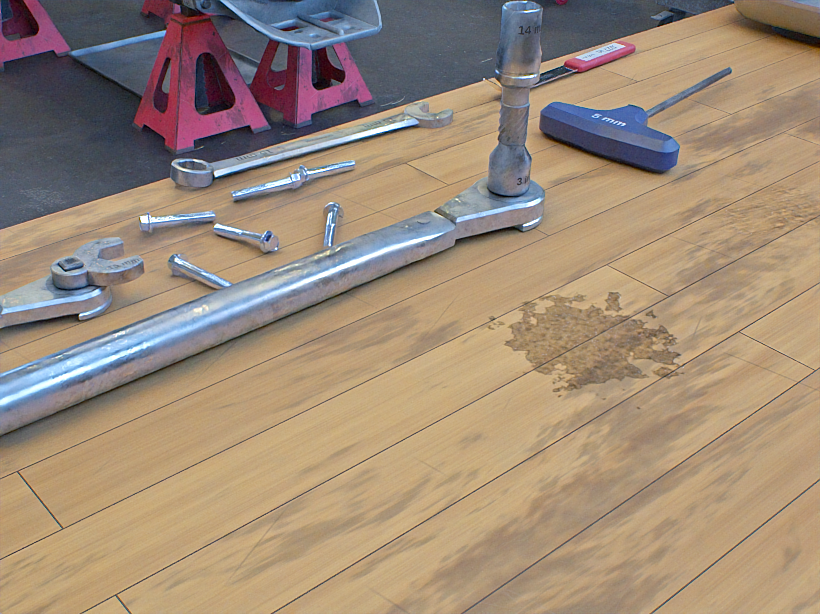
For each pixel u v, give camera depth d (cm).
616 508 38.7
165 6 357.2
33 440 41.5
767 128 69.2
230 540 37.1
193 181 59.8
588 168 63.6
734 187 61.6
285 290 47.8
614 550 36.9
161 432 42.1
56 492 39.0
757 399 44.3
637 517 38.3
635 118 65.0
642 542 37.2
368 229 56.7
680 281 52.5
